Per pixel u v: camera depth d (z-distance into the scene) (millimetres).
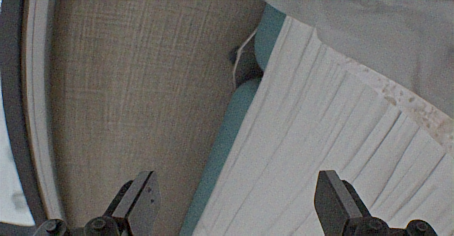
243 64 377
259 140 301
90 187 480
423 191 124
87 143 419
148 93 409
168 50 379
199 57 404
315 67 227
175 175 542
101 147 435
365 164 173
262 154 293
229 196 354
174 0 337
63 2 279
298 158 241
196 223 462
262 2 383
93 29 318
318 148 220
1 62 273
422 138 130
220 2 362
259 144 300
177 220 648
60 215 438
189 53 394
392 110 154
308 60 236
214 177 407
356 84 185
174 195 581
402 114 146
